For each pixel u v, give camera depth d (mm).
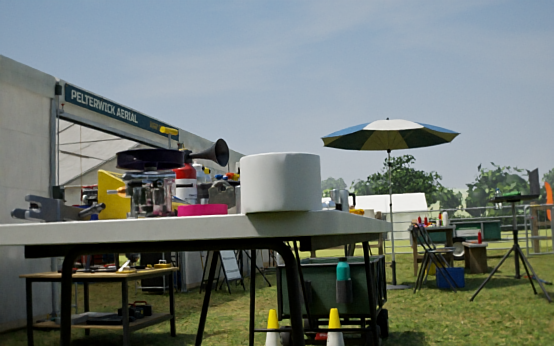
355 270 3263
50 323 3891
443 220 9003
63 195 5275
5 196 4679
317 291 3305
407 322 4555
